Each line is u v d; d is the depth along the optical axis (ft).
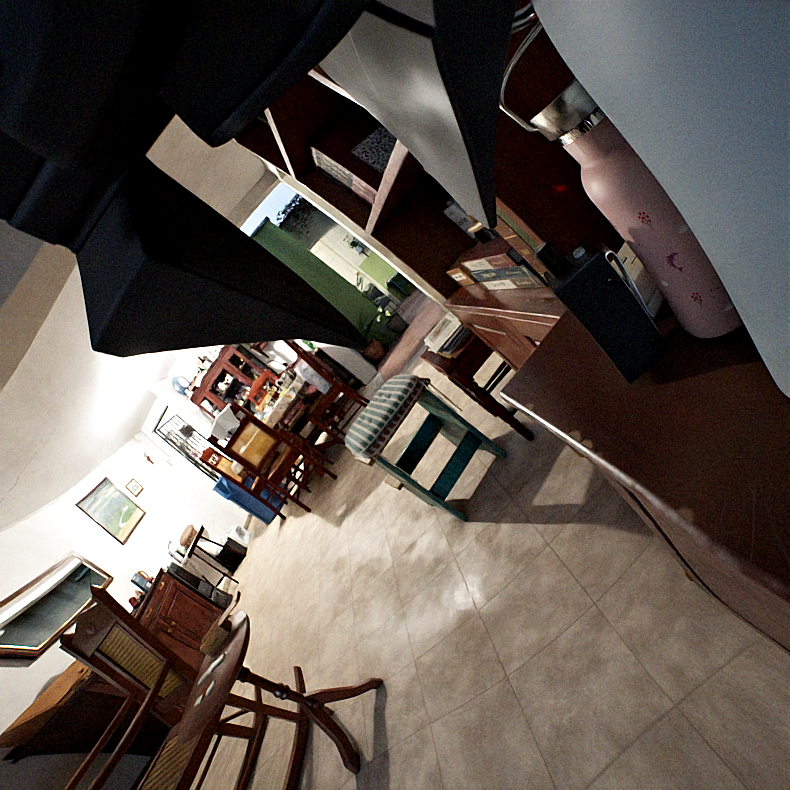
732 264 0.271
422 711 3.072
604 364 0.900
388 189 2.001
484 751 2.280
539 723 2.146
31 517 8.795
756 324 0.307
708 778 1.553
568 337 1.126
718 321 0.550
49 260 3.998
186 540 13.053
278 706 4.971
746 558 0.354
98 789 2.751
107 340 0.174
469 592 4.033
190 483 17.578
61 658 7.149
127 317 0.175
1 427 5.834
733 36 0.177
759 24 0.173
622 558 2.736
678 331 0.710
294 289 0.318
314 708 3.384
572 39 0.221
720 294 0.513
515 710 2.377
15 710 6.541
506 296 2.474
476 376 7.828
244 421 10.403
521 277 2.182
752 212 0.222
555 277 0.709
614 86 0.222
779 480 0.373
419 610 4.469
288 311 0.275
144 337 0.196
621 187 0.484
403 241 3.677
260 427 10.554
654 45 0.192
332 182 3.430
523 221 1.296
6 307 3.964
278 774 3.842
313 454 13.257
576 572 3.069
